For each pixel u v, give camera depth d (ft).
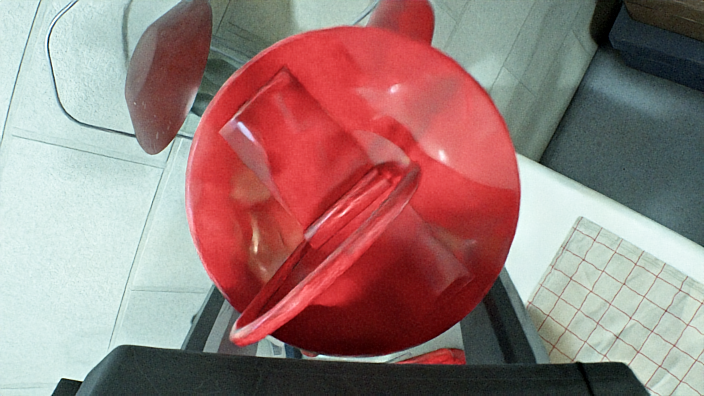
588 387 0.210
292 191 0.245
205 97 1.435
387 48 0.239
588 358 1.369
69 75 1.424
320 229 0.236
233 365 0.221
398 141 0.241
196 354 0.225
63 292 1.783
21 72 1.313
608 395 0.205
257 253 0.259
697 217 3.003
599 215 1.429
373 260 0.249
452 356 1.549
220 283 0.271
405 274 0.252
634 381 0.214
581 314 1.413
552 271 1.512
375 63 0.238
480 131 0.243
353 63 0.239
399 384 0.214
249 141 0.245
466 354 0.378
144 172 1.785
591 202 1.455
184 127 1.806
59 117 1.467
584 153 3.730
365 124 0.241
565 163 3.842
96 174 1.656
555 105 3.731
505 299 0.330
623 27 3.071
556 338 1.459
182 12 1.212
